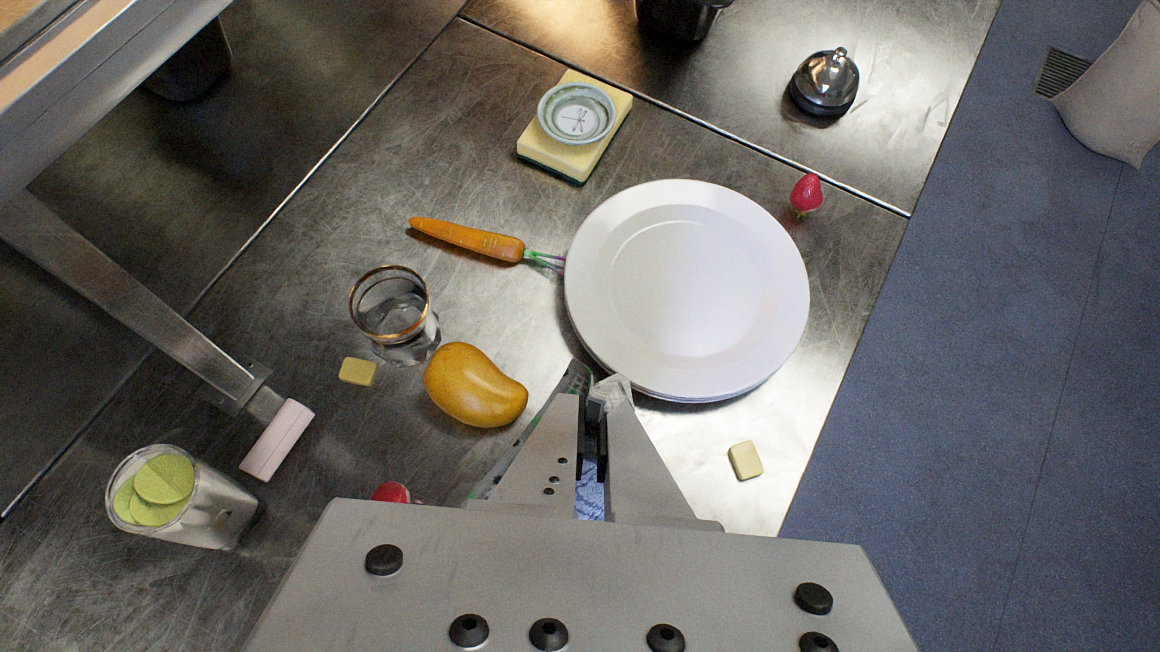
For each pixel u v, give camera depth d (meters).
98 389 0.710
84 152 0.834
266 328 0.745
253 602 0.631
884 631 0.110
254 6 0.945
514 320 0.759
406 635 0.100
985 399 1.695
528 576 0.114
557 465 0.169
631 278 0.760
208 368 0.638
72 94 0.369
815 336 0.762
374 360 0.734
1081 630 1.481
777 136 0.879
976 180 1.975
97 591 0.631
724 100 0.901
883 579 1.510
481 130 0.868
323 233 0.797
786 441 0.711
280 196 0.817
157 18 0.392
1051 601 1.503
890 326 1.770
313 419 0.705
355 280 0.773
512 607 0.107
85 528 0.653
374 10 0.949
